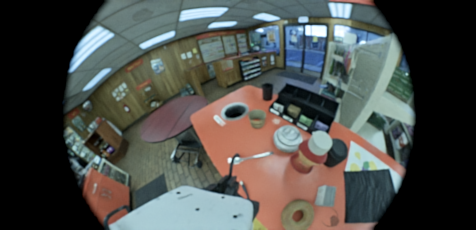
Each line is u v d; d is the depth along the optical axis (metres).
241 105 0.635
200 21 1.782
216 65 2.708
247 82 3.179
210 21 2.008
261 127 0.449
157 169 1.145
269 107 0.511
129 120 2.532
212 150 0.398
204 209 0.053
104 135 0.912
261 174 0.287
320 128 0.346
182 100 1.208
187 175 1.074
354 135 0.266
